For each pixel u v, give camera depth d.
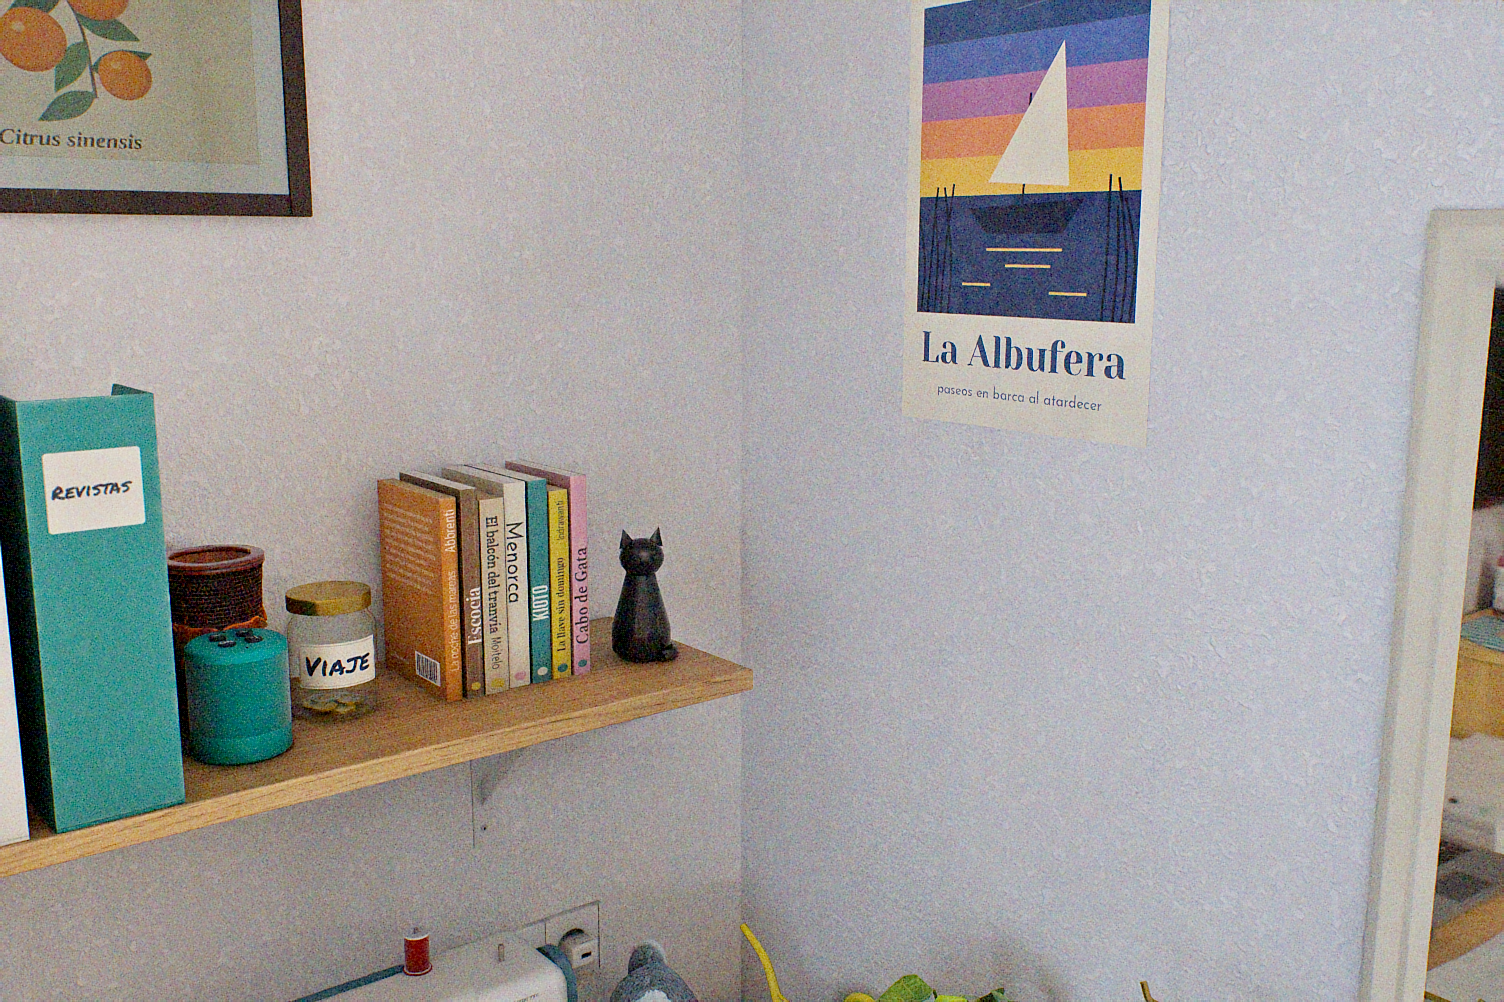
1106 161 1.218
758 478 1.651
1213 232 1.146
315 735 1.198
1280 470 1.123
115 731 1.013
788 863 1.691
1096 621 1.285
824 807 1.625
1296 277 1.094
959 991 1.483
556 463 1.512
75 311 1.191
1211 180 1.142
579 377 1.514
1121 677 1.270
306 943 1.410
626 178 1.515
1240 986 1.209
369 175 1.335
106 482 0.984
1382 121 1.027
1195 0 1.135
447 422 1.424
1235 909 1.204
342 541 1.371
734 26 1.575
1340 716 1.107
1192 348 1.174
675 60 1.532
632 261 1.535
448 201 1.389
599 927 1.630
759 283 1.609
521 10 1.409
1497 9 0.957
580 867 1.611
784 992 1.728
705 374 1.620
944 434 1.408
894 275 1.438
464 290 1.414
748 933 1.628
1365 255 1.049
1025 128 1.284
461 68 1.377
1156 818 1.258
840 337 1.512
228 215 1.240
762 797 1.717
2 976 1.232
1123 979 1.308
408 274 1.374
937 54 1.357
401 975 1.311
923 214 1.395
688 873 1.716
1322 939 1.142
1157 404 1.207
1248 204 1.119
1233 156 1.124
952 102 1.349
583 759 1.591
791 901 1.695
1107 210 1.223
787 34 1.523
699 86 1.557
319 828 1.400
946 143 1.361
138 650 1.015
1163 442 1.207
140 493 1.000
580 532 1.344
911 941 1.534
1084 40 1.222
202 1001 1.350
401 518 1.318
